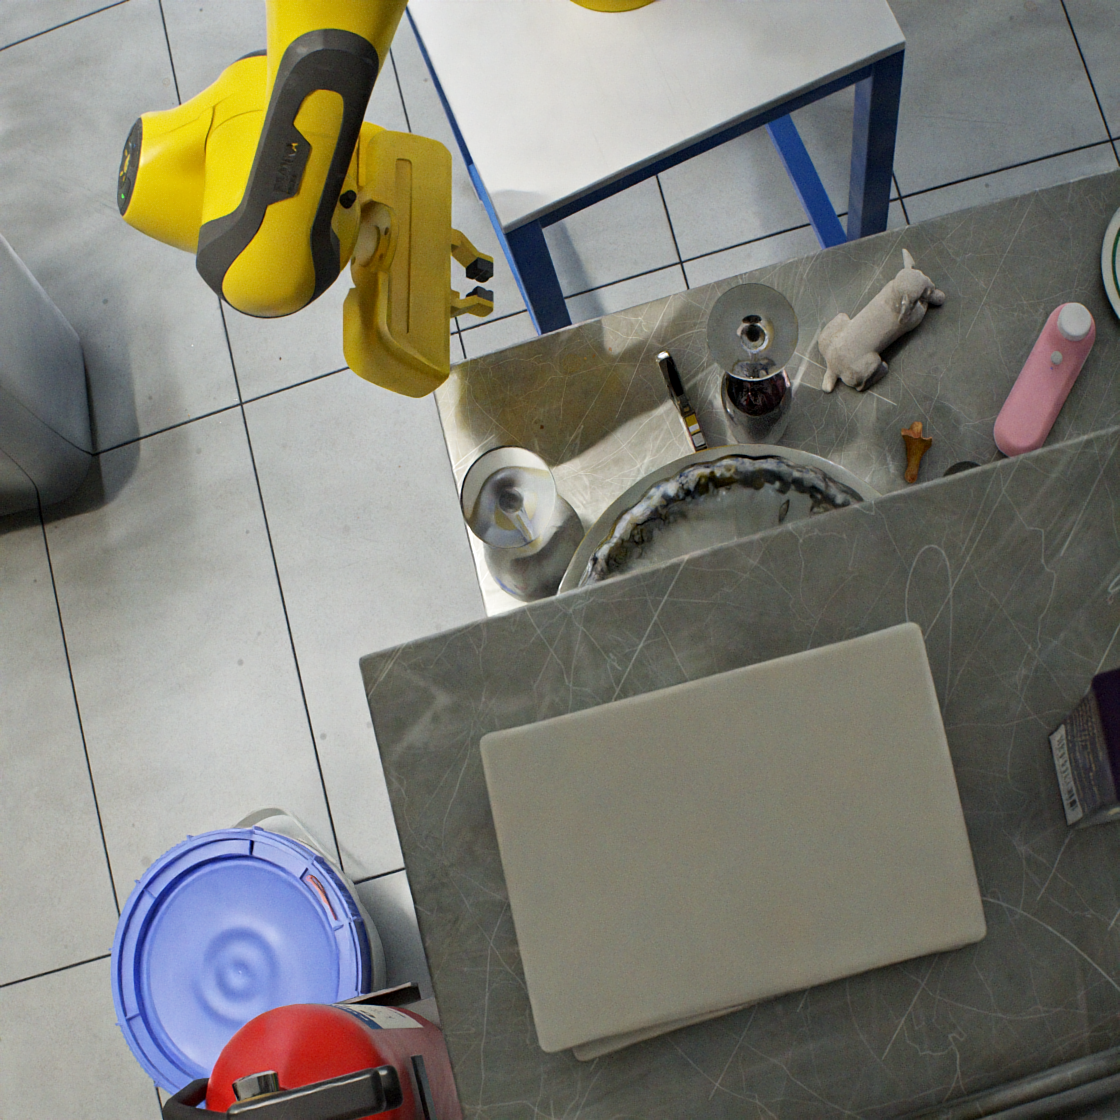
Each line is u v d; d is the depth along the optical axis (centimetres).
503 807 74.5
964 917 71.7
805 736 73.3
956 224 166.4
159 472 266.8
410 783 86.6
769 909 72.7
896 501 85.1
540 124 171.7
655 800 73.8
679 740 73.9
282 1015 147.4
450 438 170.2
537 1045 84.5
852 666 73.4
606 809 74.0
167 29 274.9
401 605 260.0
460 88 173.1
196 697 262.4
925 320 165.8
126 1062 258.0
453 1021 85.1
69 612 266.3
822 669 73.5
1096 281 164.1
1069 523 83.9
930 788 72.4
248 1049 145.8
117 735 263.3
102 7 276.9
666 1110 83.4
